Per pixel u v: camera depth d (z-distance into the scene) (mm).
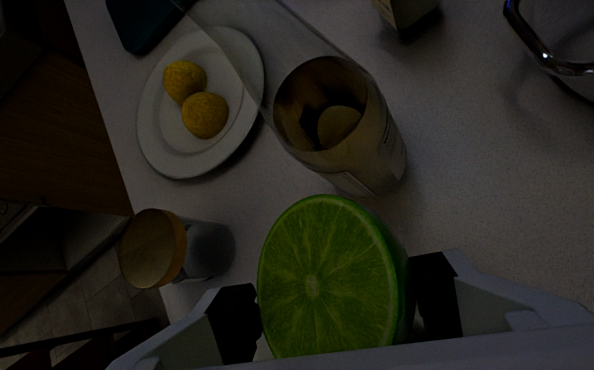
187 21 470
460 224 271
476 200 270
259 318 107
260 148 371
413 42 321
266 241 109
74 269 1802
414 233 285
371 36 342
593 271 231
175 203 407
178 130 420
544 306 62
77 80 910
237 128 370
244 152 379
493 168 270
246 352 94
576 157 248
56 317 1840
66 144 1058
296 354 92
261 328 107
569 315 59
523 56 278
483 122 280
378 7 303
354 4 359
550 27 237
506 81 279
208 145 393
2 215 1357
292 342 93
